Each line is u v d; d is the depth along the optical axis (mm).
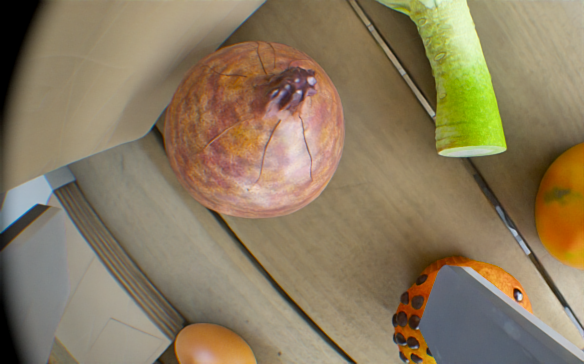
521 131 233
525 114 230
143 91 146
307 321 245
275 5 188
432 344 100
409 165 227
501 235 249
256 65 142
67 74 80
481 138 193
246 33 189
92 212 190
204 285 223
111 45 94
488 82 199
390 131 220
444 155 216
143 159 194
